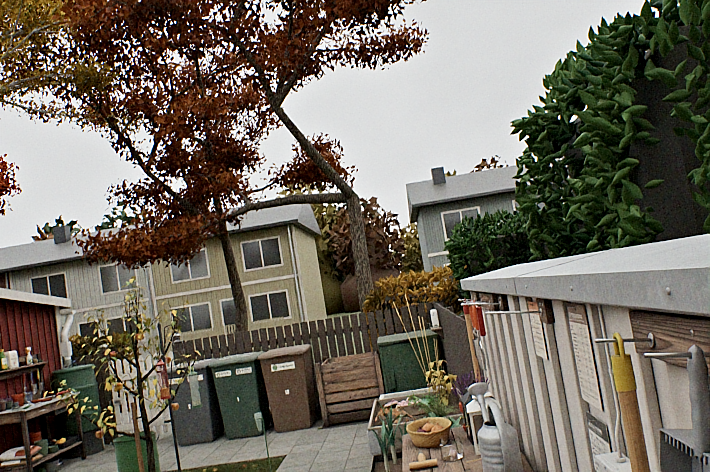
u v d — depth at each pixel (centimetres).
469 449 267.6
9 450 733.0
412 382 794.5
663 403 106.0
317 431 783.9
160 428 907.5
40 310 884.0
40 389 833.1
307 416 809.2
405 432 453.7
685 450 86.1
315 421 849.2
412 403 583.7
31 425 817.6
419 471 248.1
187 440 818.7
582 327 139.1
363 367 880.3
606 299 106.5
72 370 856.7
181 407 819.8
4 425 760.2
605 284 105.7
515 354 248.2
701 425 73.9
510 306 234.1
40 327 876.9
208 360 854.4
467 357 460.2
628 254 140.5
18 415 718.6
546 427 201.8
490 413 227.8
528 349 211.7
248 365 814.8
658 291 83.9
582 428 155.3
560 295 137.7
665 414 105.8
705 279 70.1
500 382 297.8
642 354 100.4
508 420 292.4
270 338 901.1
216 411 844.1
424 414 504.2
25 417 719.5
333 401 804.1
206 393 817.9
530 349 208.0
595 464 145.8
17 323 821.9
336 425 801.7
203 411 817.8
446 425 295.9
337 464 617.0
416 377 794.6
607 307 128.0
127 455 654.0
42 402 776.3
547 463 209.9
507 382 274.3
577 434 161.5
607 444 133.8
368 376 878.9
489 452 216.9
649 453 110.1
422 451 276.6
